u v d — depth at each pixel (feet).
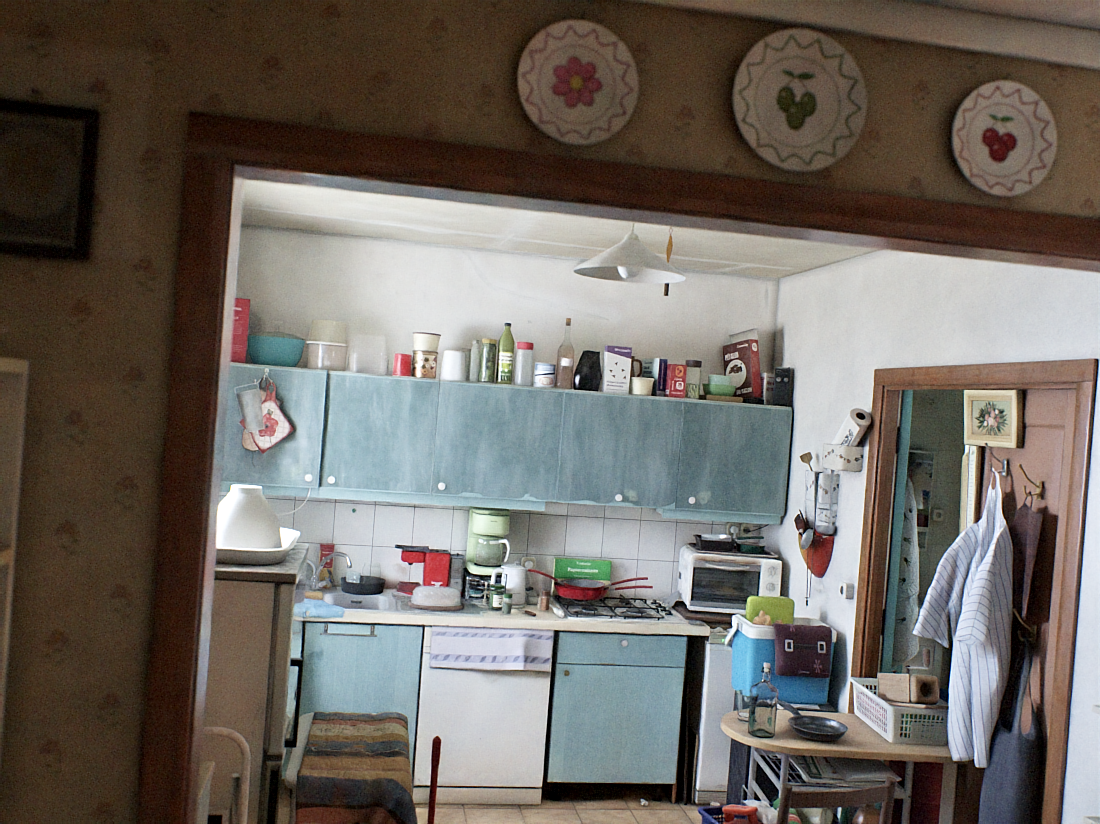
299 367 16.736
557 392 16.299
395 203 13.742
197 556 5.454
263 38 5.493
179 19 5.418
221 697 9.877
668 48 5.870
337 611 14.932
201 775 8.422
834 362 15.680
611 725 15.720
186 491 5.429
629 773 15.784
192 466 5.432
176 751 5.451
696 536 17.127
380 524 16.983
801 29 5.921
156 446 5.443
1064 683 10.014
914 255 13.551
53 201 5.312
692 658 16.688
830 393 15.737
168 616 5.427
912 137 6.135
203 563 5.500
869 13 5.999
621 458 16.499
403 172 5.592
